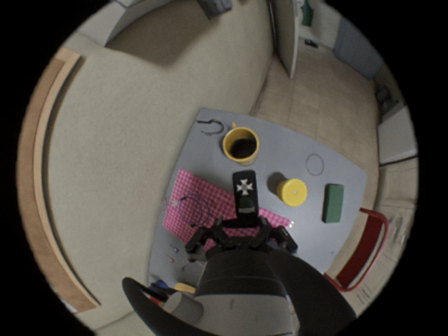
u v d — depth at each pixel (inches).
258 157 12.35
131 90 6.52
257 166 12.31
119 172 8.89
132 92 6.72
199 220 14.09
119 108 6.45
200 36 7.76
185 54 8.46
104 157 6.91
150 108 9.29
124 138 8.21
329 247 7.66
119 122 7.08
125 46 3.14
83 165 5.07
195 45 8.41
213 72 14.01
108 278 7.38
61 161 2.89
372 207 16.26
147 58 5.66
